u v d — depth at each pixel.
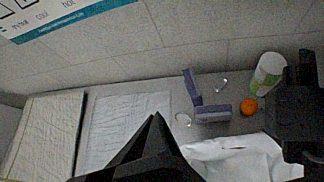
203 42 0.459
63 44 0.476
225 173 0.414
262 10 0.329
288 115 0.110
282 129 0.110
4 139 0.846
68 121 0.675
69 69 0.630
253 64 0.545
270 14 0.336
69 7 0.337
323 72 0.553
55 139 0.655
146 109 0.588
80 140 0.619
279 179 0.310
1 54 0.523
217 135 0.481
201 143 0.294
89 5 0.336
